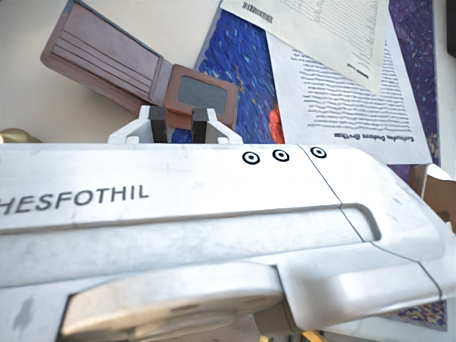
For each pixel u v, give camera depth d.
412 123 0.248
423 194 0.203
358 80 0.235
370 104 0.234
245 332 0.832
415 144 0.242
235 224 0.068
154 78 0.153
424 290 0.050
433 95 0.275
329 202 0.078
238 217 0.070
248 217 0.071
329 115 0.211
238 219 0.070
